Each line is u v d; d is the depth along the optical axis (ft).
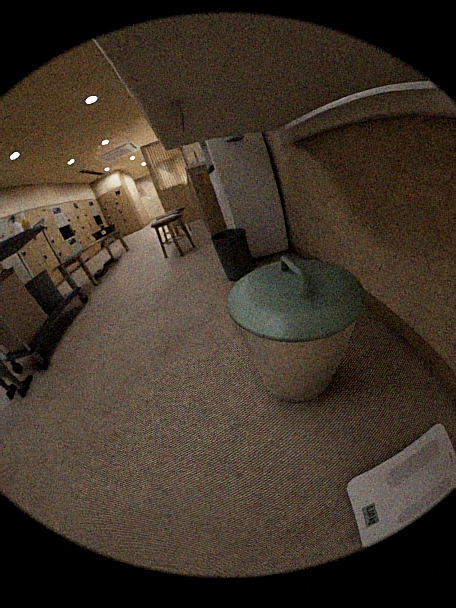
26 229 2.890
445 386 0.777
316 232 2.706
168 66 0.267
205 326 2.600
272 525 0.430
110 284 5.433
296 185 2.574
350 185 1.517
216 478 0.928
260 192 3.094
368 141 0.913
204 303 3.090
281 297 0.898
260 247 3.747
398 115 0.400
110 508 0.528
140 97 0.488
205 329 2.547
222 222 4.874
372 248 1.655
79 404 1.765
